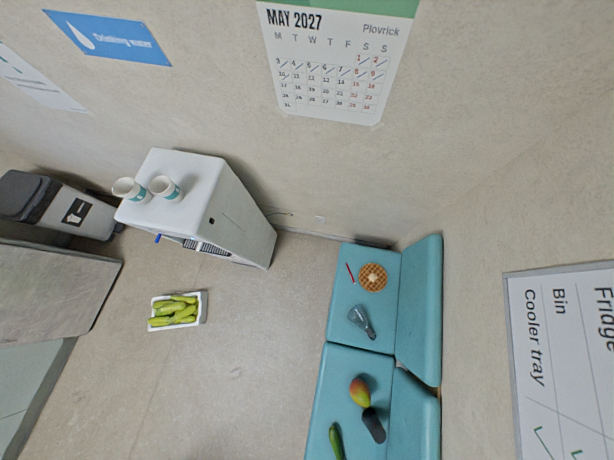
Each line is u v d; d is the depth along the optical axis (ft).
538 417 1.422
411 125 1.934
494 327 1.918
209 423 4.721
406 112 1.819
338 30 1.357
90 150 3.771
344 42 1.414
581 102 1.477
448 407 2.321
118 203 6.489
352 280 4.236
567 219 1.480
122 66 1.949
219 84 1.925
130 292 5.639
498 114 1.675
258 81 1.819
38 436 4.667
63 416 4.780
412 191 2.965
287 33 1.430
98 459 4.534
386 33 1.323
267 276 5.749
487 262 2.147
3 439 4.138
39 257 4.072
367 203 3.588
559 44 1.215
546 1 1.071
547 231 1.603
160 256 5.948
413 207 3.401
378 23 1.284
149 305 5.531
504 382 1.723
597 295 1.235
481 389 1.933
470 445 1.940
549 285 1.508
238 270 5.807
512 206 1.967
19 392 4.244
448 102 1.664
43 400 4.837
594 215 1.330
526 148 1.923
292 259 5.894
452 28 1.241
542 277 1.566
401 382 3.024
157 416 4.768
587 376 1.213
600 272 1.241
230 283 5.696
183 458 4.529
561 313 1.401
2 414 4.059
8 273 3.712
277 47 1.526
